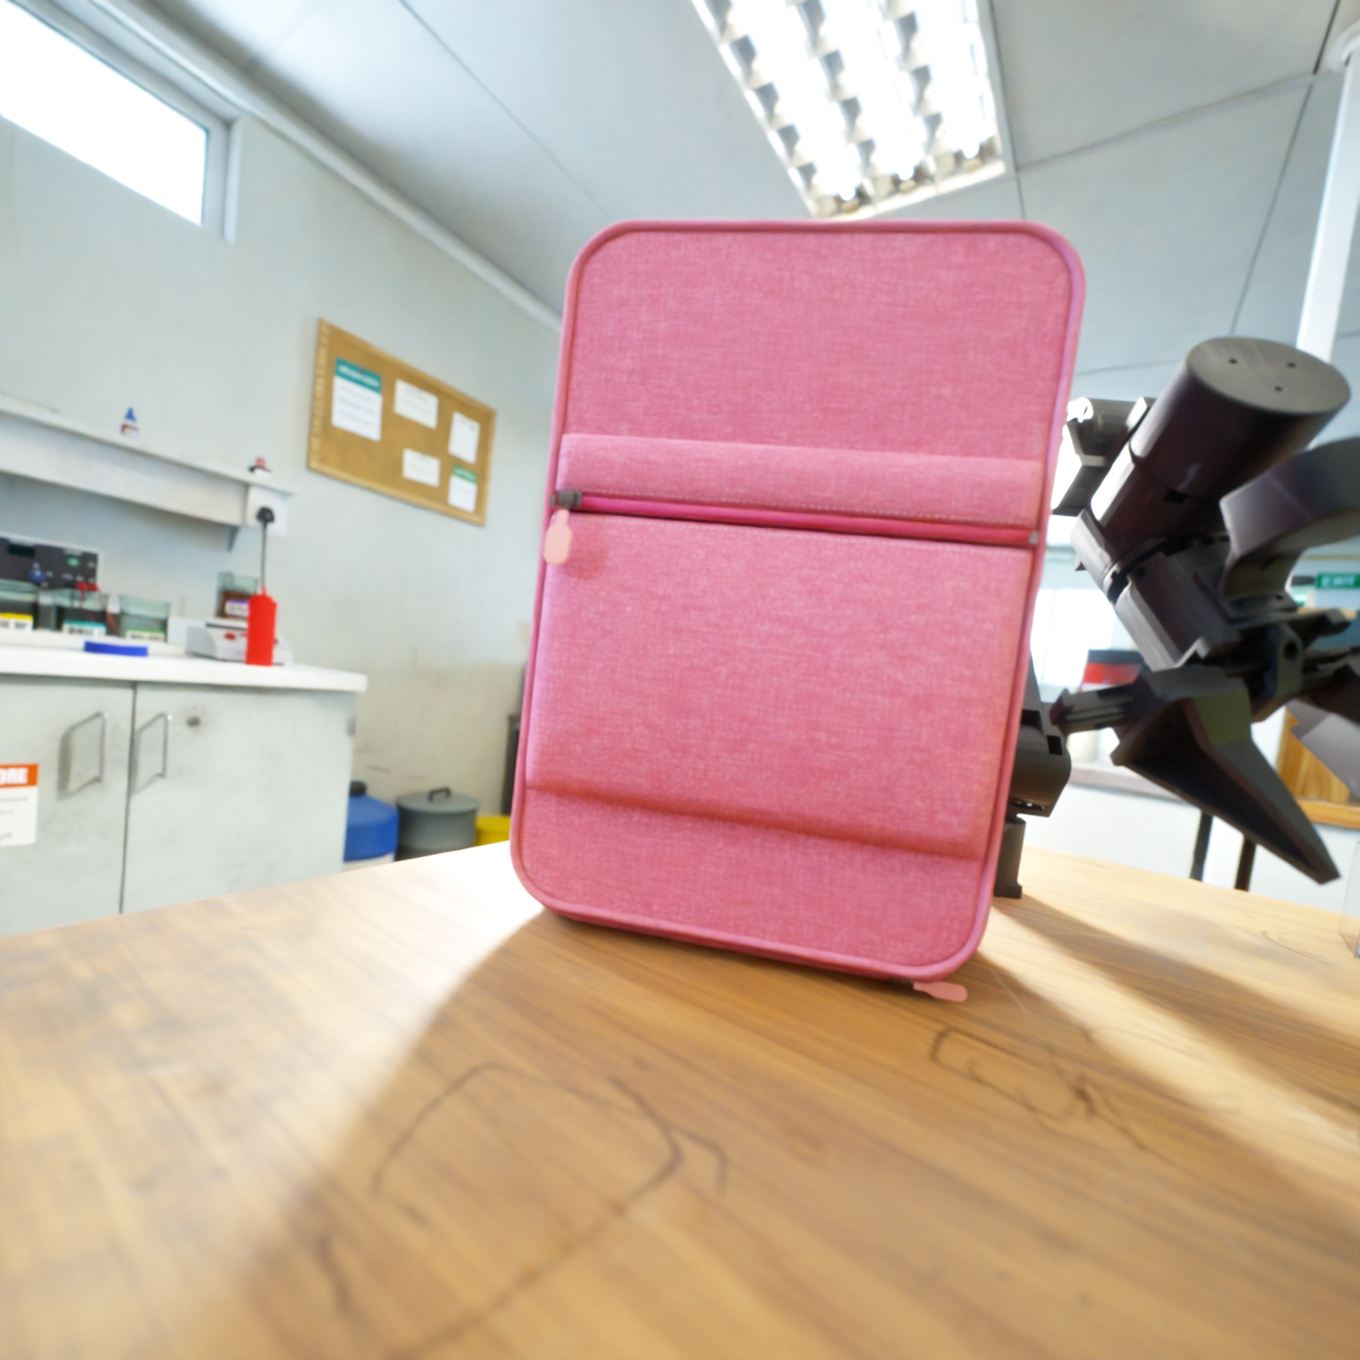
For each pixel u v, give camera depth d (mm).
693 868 298
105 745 1167
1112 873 590
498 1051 213
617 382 294
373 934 286
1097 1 1270
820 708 268
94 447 1423
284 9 1494
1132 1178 189
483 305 2357
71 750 1158
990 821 270
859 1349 130
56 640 1233
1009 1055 250
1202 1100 235
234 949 258
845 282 275
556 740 290
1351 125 1271
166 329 1621
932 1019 271
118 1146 157
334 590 2054
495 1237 145
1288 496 216
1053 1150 197
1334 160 1287
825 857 288
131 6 1473
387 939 283
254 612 1404
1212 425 253
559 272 2370
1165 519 286
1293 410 239
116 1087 176
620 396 294
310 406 1921
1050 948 374
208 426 1721
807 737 270
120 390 1565
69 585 1376
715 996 268
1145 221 1799
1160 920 458
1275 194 1688
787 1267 146
